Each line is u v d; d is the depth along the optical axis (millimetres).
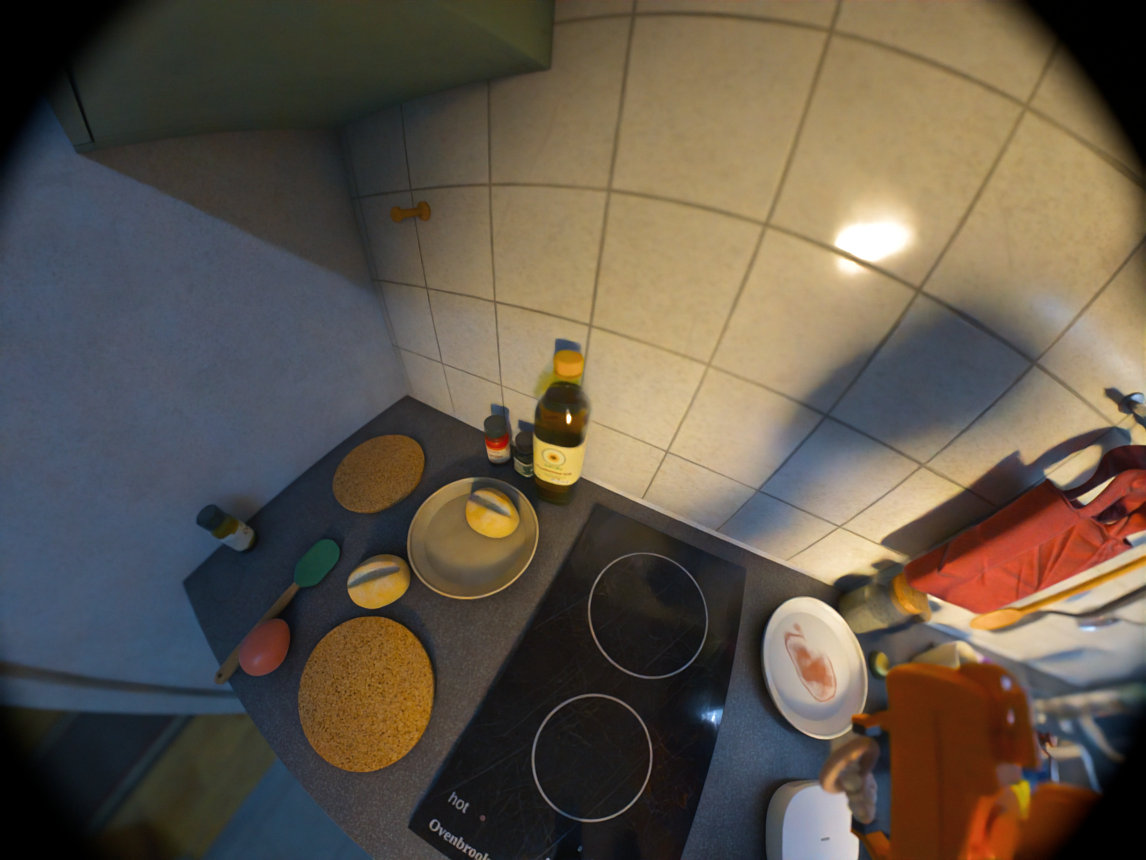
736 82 122
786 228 176
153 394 201
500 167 239
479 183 259
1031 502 126
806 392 253
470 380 506
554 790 209
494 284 347
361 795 175
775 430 298
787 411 277
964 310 130
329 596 324
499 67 154
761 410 292
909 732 95
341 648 275
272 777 495
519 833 174
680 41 115
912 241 129
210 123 122
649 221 225
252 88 101
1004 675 64
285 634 254
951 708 79
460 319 417
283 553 349
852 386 223
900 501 256
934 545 255
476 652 312
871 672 287
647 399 360
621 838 175
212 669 318
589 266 280
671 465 414
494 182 253
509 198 261
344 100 174
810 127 121
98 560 156
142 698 183
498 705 268
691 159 175
